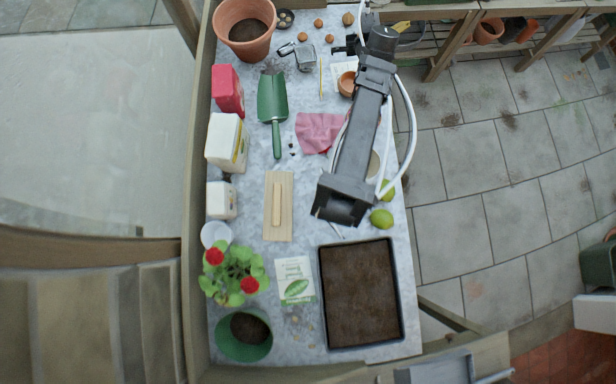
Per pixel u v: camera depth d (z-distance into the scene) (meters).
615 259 1.099
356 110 0.545
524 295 1.203
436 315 0.940
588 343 0.899
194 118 0.810
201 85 0.895
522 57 2.134
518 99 1.937
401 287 0.679
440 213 1.535
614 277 1.017
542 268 1.283
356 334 0.580
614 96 1.926
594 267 1.113
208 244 0.678
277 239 0.744
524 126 1.823
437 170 1.681
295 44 1.107
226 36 1.017
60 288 0.239
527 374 0.881
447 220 1.510
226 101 0.824
